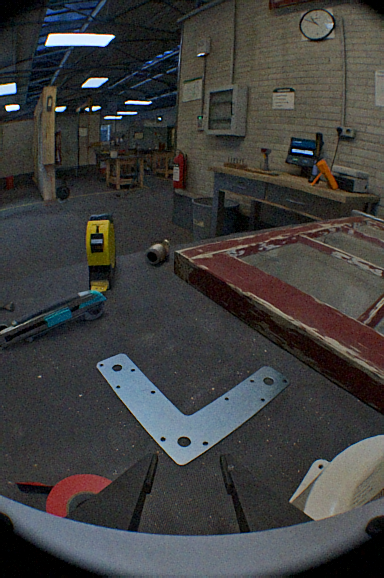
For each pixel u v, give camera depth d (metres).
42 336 0.321
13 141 7.486
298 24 1.579
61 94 12.684
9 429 0.189
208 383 0.278
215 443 0.209
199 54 2.587
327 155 1.879
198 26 2.519
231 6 2.023
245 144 2.550
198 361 0.308
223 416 0.237
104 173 8.255
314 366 0.293
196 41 2.643
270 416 0.238
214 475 0.181
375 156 1.552
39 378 0.257
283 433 0.219
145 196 5.796
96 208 4.744
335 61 1.502
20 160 7.944
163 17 4.939
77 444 0.194
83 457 0.184
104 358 0.300
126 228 3.687
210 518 0.145
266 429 0.224
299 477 0.174
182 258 0.471
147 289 0.450
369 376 0.234
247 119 2.433
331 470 0.115
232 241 0.546
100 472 0.173
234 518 0.144
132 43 6.858
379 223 0.858
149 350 0.320
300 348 0.307
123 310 0.392
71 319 0.342
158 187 6.969
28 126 7.586
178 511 0.150
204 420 0.232
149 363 0.300
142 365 0.296
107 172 7.024
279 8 1.560
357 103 1.514
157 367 0.295
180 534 0.131
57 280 0.459
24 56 4.705
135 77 13.126
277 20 1.714
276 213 2.463
